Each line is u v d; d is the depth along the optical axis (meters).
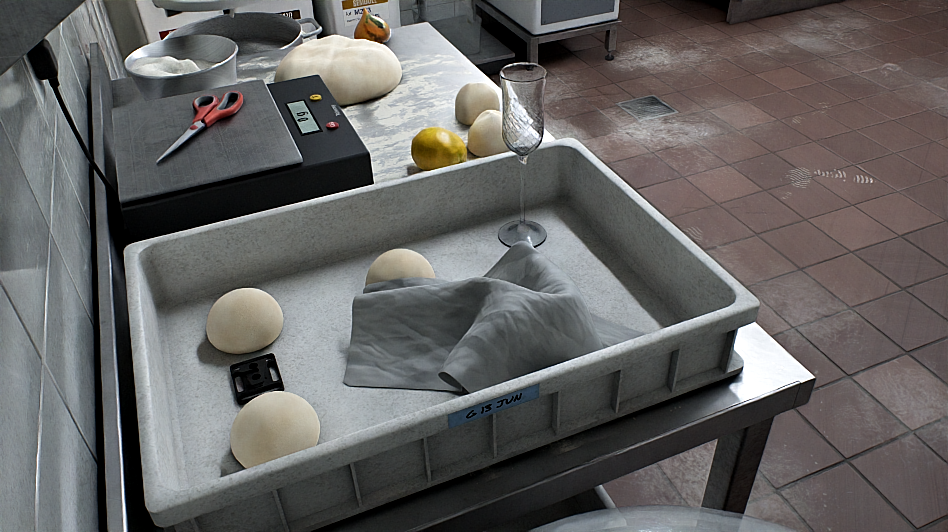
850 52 3.670
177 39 1.484
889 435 1.838
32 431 0.530
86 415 0.691
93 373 0.768
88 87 1.359
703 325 0.744
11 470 0.469
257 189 1.013
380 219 0.996
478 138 1.195
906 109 3.178
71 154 0.996
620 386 0.746
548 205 1.085
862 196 2.669
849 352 2.065
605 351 0.719
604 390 0.756
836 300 2.238
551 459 0.744
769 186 2.743
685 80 3.482
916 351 2.059
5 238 0.595
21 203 0.673
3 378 0.502
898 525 1.644
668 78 3.505
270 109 1.140
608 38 3.626
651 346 0.729
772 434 1.854
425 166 1.150
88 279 0.876
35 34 0.444
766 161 2.883
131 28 1.706
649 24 4.057
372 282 0.908
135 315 0.786
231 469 0.736
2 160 0.650
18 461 0.486
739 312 0.756
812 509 1.684
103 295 0.847
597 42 3.886
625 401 0.779
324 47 1.431
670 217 2.613
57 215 0.807
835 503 1.694
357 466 0.674
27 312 0.598
